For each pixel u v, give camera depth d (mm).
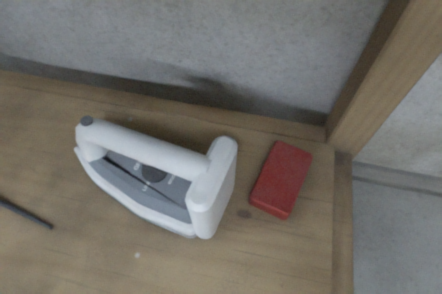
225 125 539
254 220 446
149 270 409
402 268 617
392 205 690
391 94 393
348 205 477
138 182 407
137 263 413
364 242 645
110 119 545
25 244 426
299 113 640
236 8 458
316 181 481
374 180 724
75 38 594
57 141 519
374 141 666
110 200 462
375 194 704
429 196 702
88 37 583
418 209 685
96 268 410
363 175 730
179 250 423
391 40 327
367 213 679
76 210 453
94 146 398
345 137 494
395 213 680
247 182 479
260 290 396
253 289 397
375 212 681
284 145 482
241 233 436
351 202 480
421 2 286
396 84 377
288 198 433
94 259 416
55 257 417
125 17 521
